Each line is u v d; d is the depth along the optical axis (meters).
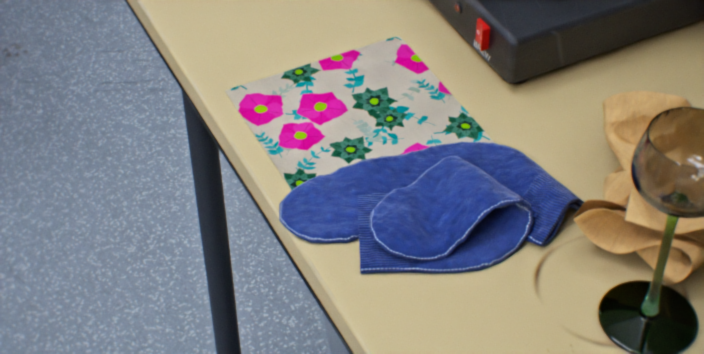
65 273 1.857
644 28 1.031
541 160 0.945
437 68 1.030
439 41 1.058
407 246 0.856
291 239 0.888
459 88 1.011
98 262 1.874
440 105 0.993
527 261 0.867
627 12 1.007
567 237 0.884
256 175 0.934
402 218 0.870
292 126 0.975
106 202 1.971
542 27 0.981
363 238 0.872
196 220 1.939
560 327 0.822
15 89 2.185
